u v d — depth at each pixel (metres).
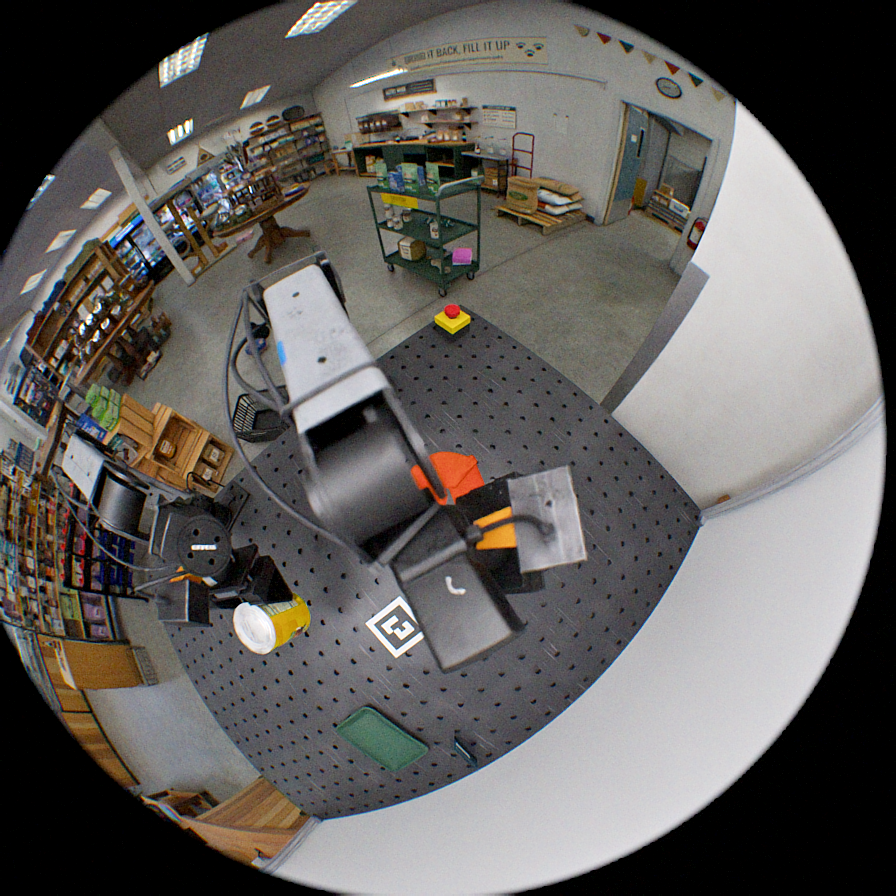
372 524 0.135
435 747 0.333
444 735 0.347
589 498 0.522
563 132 1.837
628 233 2.677
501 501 0.255
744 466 0.376
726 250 0.198
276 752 0.312
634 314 1.927
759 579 0.170
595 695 0.316
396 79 2.115
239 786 0.557
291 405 0.150
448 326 0.683
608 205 2.438
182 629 0.454
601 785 0.105
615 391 0.662
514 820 0.111
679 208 2.480
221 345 2.293
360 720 0.368
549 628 0.427
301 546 0.542
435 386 0.672
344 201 3.725
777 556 0.154
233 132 1.341
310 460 0.134
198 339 2.448
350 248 2.734
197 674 0.398
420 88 2.180
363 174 4.505
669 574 0.420
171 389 2.168
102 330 1.792
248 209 2.148
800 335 0.130
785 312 0.145
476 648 0.117
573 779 0.148
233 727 0.334
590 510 0.520
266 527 0.566
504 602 0.152
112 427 0.905
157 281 4.119
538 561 0.163
